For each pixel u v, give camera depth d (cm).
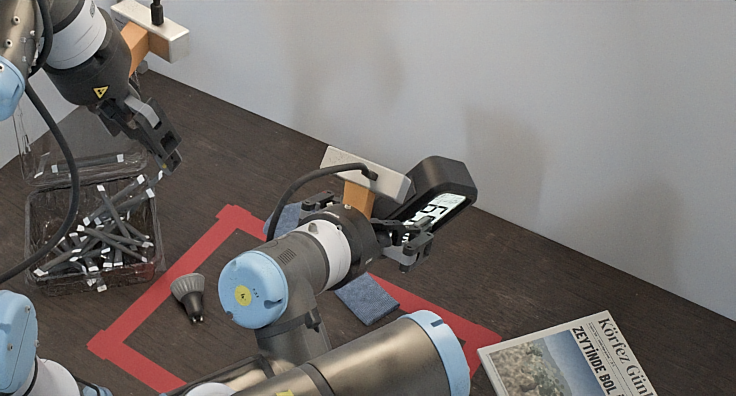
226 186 145.5
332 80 142.1
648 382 105.9
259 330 82.7
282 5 141.2
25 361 72.5
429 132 134.0
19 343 71.1
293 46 144.1
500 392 109.3
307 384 59.6
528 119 120.5
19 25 70.3
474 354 115.1
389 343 61.1
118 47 82.6
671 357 108.8
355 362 60.3
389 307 122.1
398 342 61.1
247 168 148.0
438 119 131.6
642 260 117.9
